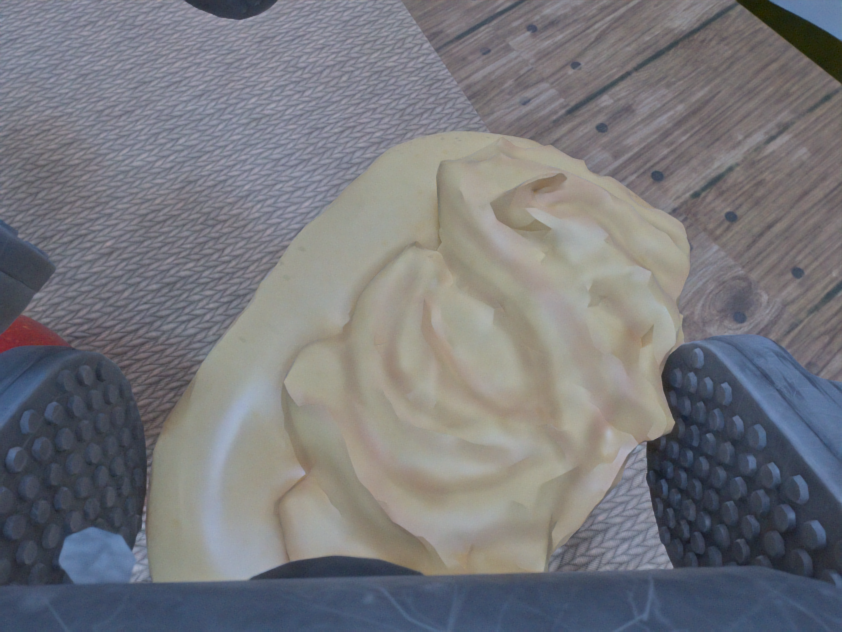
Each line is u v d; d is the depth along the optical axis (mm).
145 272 230
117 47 272
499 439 88
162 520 97
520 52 275
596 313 92
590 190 100
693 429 86
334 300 110
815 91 268
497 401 95
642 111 263
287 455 102
